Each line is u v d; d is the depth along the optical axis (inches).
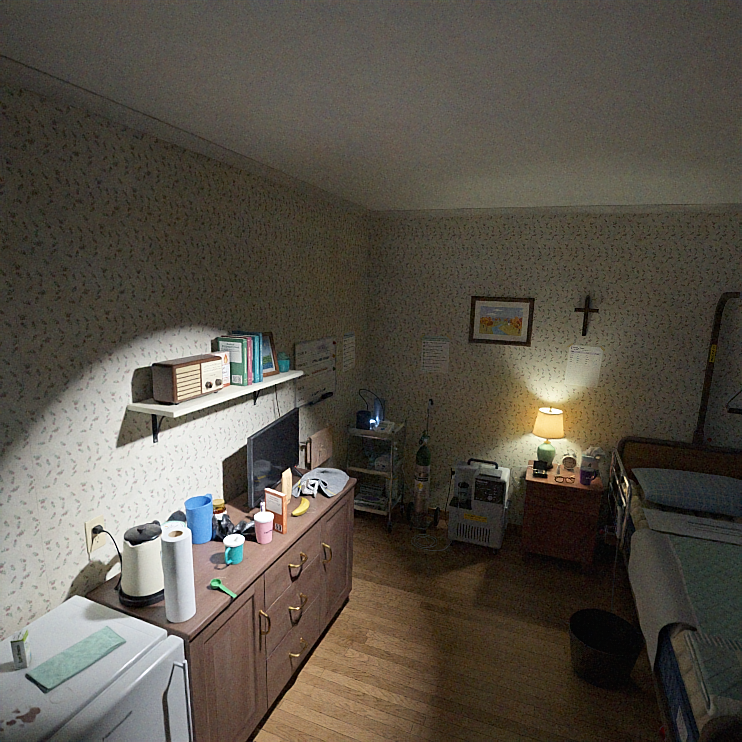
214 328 81.81
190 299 75.71
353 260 134.25
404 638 97.84
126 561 59.11
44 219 52.67
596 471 123.98
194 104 58.26
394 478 146.48
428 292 139.44
